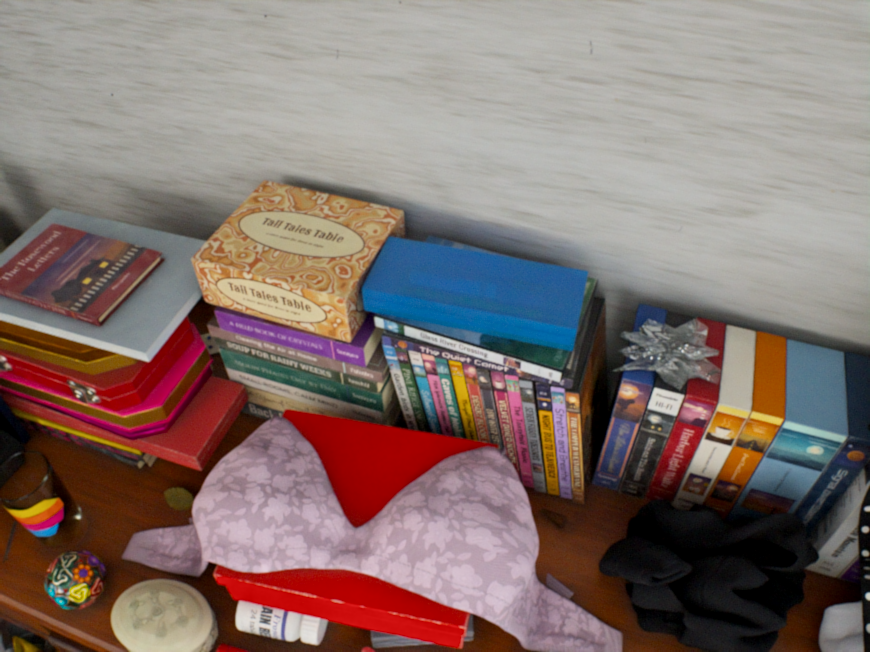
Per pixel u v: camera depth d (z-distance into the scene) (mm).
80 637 685
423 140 708
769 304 700
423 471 690
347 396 766
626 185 664
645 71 582
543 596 703
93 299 714
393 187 765
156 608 649
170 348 767
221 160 826
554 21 579
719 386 650
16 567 732
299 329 716
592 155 654
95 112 843
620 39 571
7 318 721
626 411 691
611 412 731
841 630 622
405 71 661
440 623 587
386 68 665
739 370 663
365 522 652
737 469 694
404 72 662
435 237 765
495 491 642
